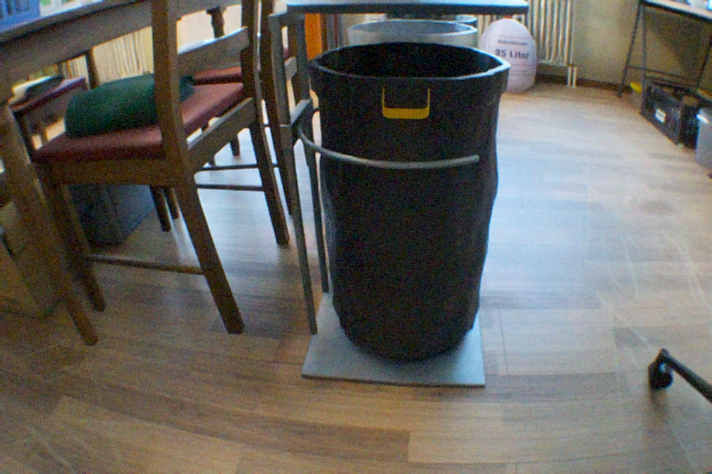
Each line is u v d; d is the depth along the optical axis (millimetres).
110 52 2910
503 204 1396
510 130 1961
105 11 861
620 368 805
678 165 1651
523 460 667
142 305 1054
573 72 2707
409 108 565
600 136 1917
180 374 867
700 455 581
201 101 918
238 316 958
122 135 777
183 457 696
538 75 2760
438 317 789
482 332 941
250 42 950
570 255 1150
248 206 1457
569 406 748
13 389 784
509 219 1319
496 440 710
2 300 988
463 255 735
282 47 623
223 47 794
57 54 731
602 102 2425
